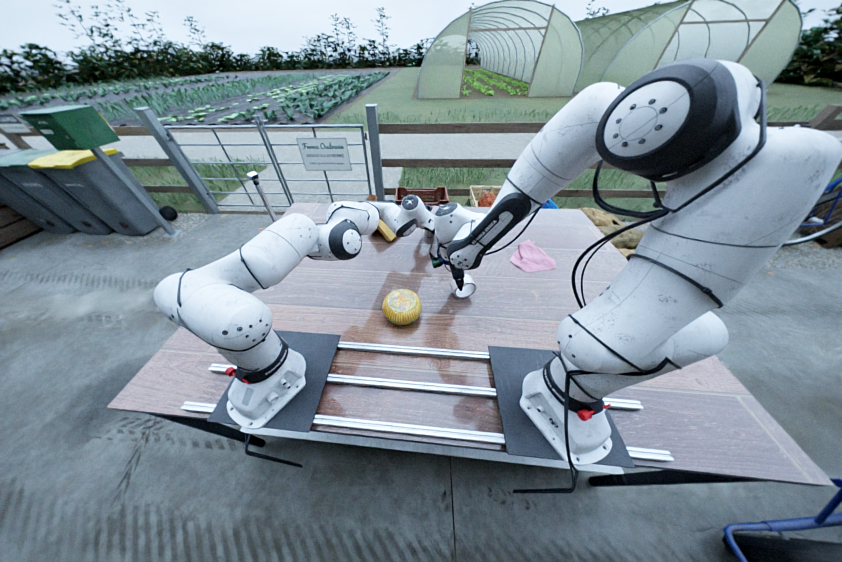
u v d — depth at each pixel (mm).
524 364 698
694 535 1030
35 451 1305
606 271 1015
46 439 1345
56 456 1286
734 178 236
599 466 1031
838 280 2100
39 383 1581
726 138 222
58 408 1464
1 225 2702
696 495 1121
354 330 826
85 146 2027
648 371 354
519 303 898
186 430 1363
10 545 1052
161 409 654
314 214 1432
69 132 1932
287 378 628
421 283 987
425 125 2350
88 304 2085
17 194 2524
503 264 1063
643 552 999
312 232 577
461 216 620
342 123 6725
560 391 513
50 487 1193
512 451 548
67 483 1203
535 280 985
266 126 2416
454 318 854
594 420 510
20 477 1224
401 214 912
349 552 1016
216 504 1135
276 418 608
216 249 2641
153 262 2496
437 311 879
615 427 578
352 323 848
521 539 1033
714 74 209
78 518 1110
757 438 577
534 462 1046
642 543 1017
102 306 2064
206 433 1350
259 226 2978
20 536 1072
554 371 527
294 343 765
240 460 1256
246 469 1228
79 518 1110
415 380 696
